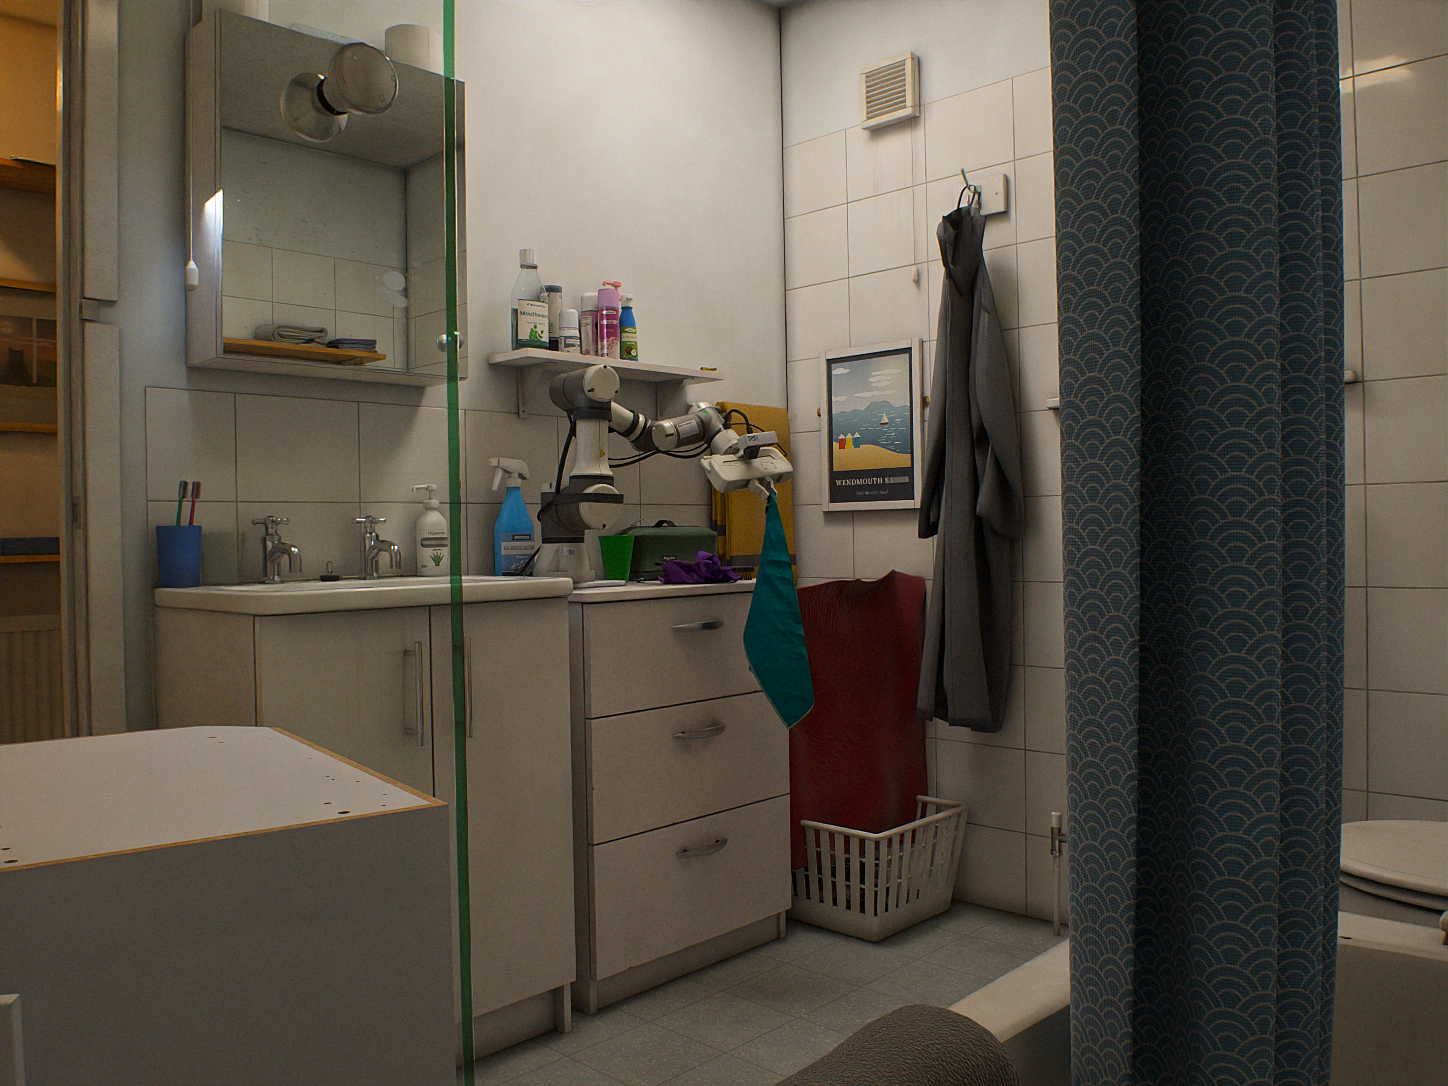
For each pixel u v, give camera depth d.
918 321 2.923
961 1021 0.851
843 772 2.759
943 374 2.706
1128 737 0.805
